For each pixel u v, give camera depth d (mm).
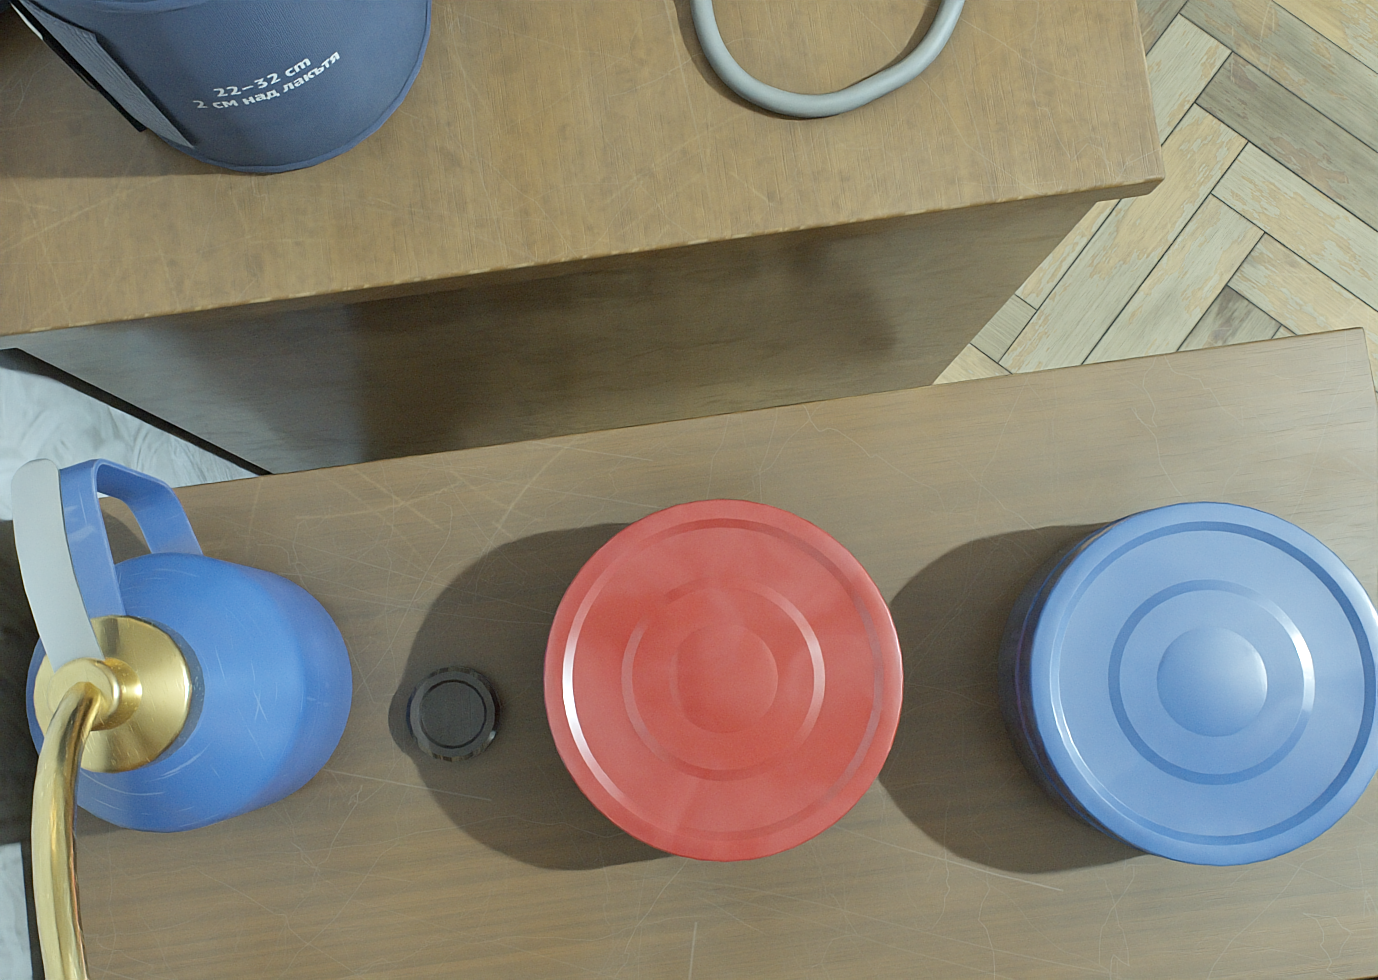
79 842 500
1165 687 457
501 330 618
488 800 501
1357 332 517
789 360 765
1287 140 1329
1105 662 459
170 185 503
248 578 440
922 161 503
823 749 456
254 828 500
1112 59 507
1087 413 514
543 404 792
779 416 514
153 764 404
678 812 454
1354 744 456
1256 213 1322
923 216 506
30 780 532
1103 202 1324
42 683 395
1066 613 460
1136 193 515
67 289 499
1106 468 512
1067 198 509
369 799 501
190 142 483
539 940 496
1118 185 503
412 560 509
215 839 500
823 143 504
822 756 456
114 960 496
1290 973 495
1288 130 1330
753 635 459
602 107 505
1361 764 454
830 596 461
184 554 441
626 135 504
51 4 390
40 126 505
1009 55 507
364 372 661
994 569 509
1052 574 474
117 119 505
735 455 513
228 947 496
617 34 508
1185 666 458
